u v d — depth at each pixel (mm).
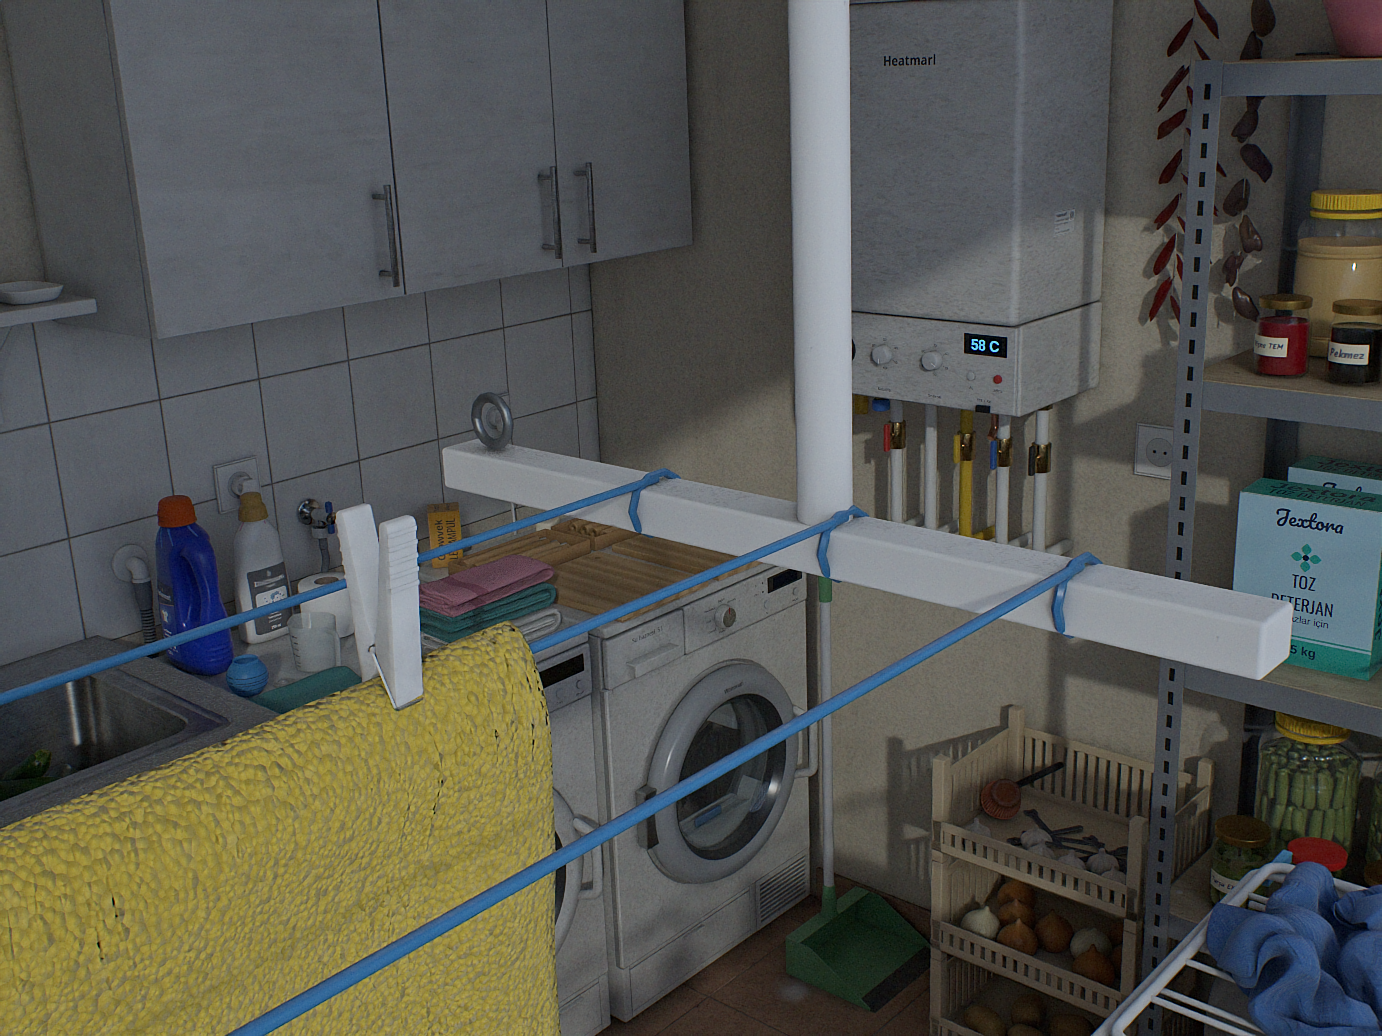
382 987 433
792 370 3093
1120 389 2624
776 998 3064
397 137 2551
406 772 425
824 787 3102
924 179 2431
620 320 3383
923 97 2395
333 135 2456
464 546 575
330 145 2455
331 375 2930
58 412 2531
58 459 2544
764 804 3156
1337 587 2142
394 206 2570
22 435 2491
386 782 419
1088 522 2730
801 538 567
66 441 2549
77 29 2214
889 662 3115
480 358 3208
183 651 2582
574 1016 2883
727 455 3270
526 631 2671
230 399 2772
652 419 3393
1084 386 2603
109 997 357
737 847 3095
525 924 465
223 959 380
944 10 2333
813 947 3207
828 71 537
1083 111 2437
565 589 2888
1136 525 2668
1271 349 2093
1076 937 2735
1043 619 527
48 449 2528
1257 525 2193
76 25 2213
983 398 2473
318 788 400
